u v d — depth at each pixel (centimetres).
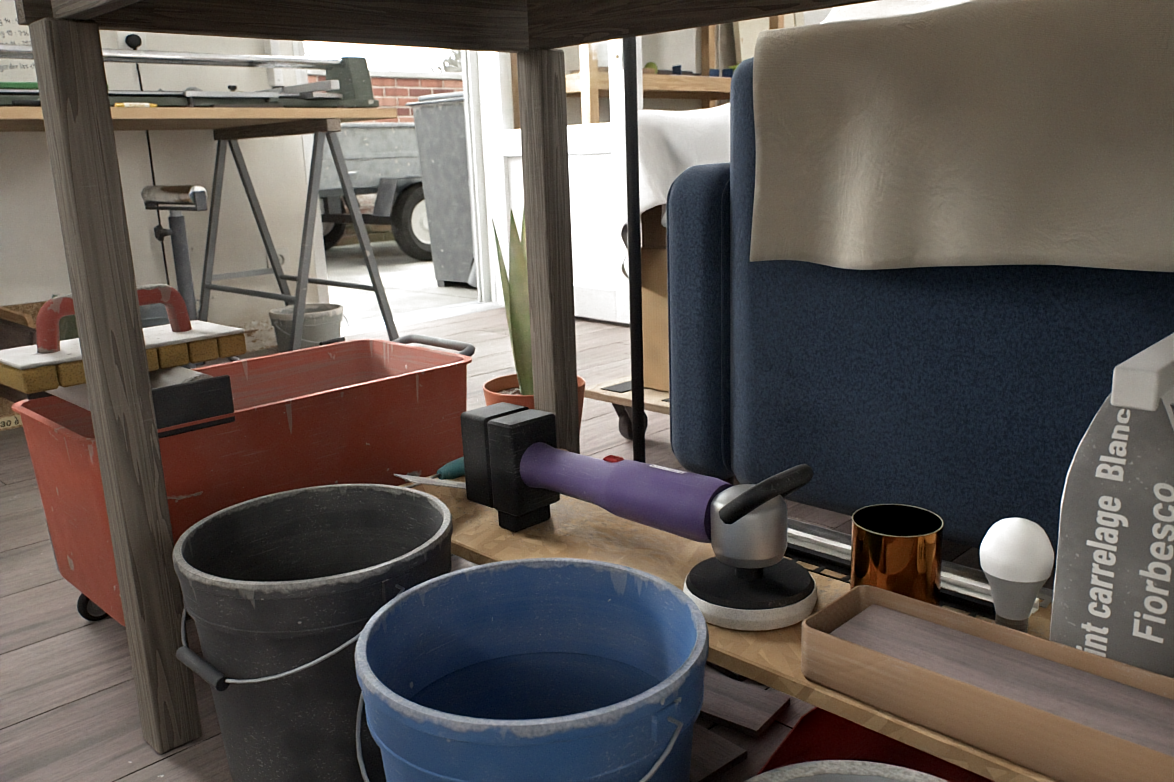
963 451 115.7
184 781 101.9
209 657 95.2
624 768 67.6
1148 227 95.2
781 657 84.7
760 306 132.7
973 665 74.6
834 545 105.1
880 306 119.8
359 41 116.4
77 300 96.8
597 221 357.0
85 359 98.5
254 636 89.5
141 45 297.1
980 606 91.7
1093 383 104.4
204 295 314.7
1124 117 95.2
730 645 87.1
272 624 88.9
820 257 124.1
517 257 177.3
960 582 96.5
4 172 277.0
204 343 127.7
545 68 131.1
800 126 122.0
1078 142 98.8
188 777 102.6
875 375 122.2
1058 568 75.6
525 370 185.3
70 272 96.6
